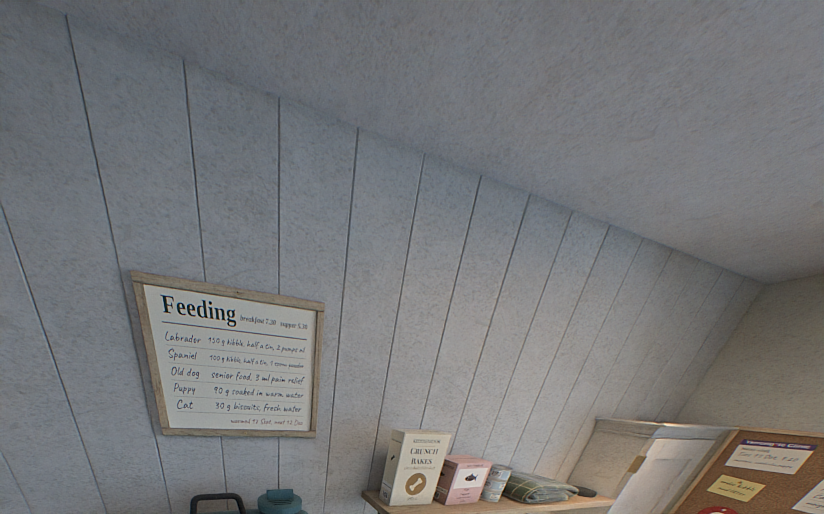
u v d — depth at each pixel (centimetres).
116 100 40.1
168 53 39.5
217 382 60.0
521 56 37.1
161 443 63.2
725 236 71.1
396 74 40.2
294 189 49.9
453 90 41.8
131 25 36.7
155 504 69.5
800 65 36.0
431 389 76.7
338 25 35.2
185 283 50.4
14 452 56.1
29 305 47.1
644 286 81.0
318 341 61.3
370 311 62.9
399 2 32.8
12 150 39.5
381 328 65.3
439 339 70.7
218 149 45.1
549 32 34.5
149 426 60.9
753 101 40.4
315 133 47.4
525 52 36.6
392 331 66.4
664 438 93.1
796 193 56.2
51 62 37.2
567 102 42.3
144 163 43.5
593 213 66.1
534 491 83.7
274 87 43.1
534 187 59.4
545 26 34.0
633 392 101.0
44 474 59.4
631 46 35.3
